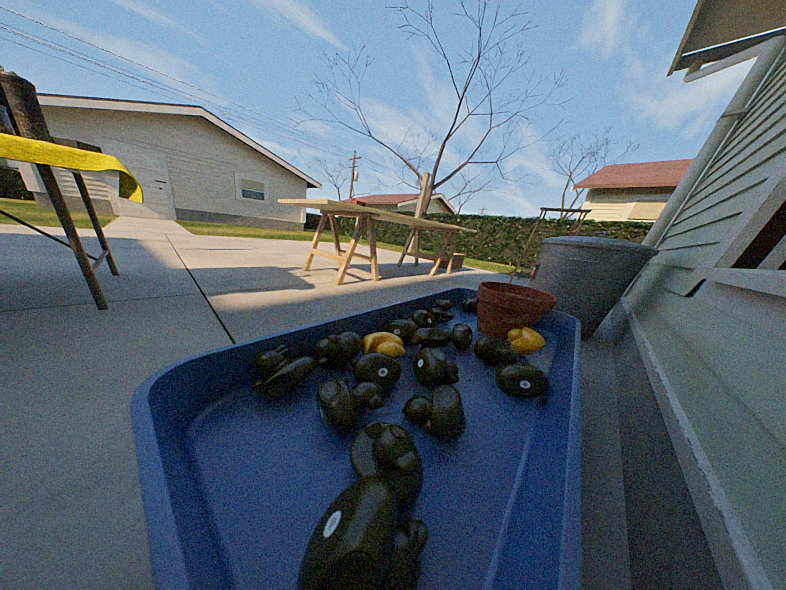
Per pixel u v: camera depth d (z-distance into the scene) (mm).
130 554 287
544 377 380
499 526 211
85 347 660
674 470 354
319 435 278
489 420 335
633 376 706
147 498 143
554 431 270
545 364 520
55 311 833
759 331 372
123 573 272
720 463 300
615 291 1059
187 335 786
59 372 558
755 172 717
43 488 339
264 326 918
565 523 157
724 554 225
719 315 495
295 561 173
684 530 287
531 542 172
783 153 618
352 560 141
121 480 361
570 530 154
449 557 186
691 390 436
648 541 328
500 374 396
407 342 542
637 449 476
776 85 1014
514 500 232
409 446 215
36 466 365
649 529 338
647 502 370
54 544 287
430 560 183
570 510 166
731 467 285
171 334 780
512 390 381
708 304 565
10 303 849
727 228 681
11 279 1062
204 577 131
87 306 899
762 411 285
